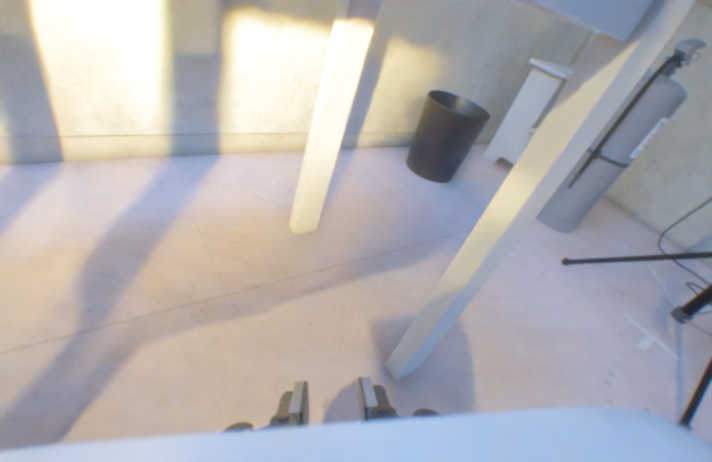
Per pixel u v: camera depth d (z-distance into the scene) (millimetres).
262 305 775
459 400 732
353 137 1451
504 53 1609
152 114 987
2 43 726
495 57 1595
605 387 872
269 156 1259
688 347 1099
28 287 653
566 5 246
